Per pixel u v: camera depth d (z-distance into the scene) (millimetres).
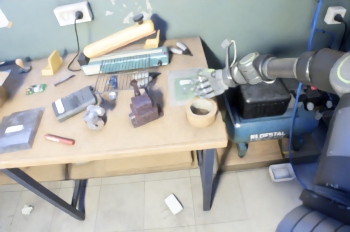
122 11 993
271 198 1367
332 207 226
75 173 1398
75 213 1286
